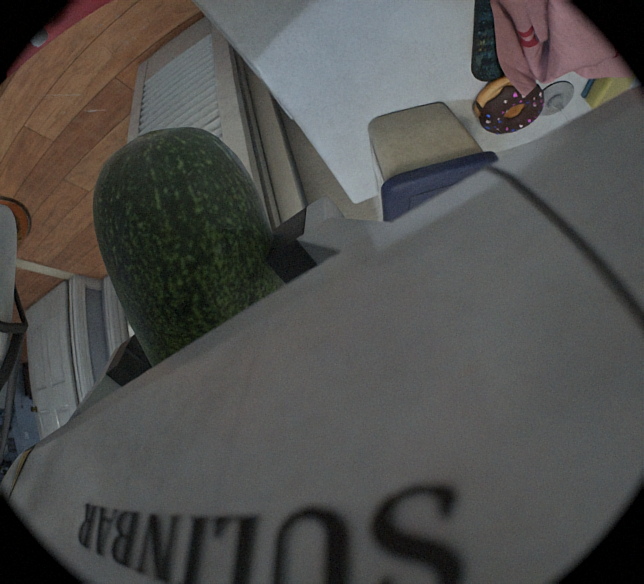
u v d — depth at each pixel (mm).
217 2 165
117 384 91
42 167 1116
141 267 52
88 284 2248
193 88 722
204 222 53
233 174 58
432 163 302
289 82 265
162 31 812
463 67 277
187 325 59
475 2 190
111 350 2202
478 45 242
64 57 699
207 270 56
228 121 631
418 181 293
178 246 52
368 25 217
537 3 167
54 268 1949
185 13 777
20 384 3754
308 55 239
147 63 875
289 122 746
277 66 244
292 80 264
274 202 638
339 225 54
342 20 208
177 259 53
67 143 1080
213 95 675
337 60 251
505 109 296
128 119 1135
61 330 2055
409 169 306
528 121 324
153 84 822
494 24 209
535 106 294
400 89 302
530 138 428
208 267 56
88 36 679
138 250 51
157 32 807
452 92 315
